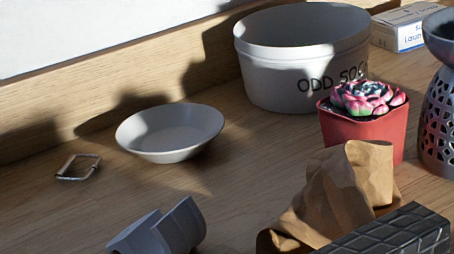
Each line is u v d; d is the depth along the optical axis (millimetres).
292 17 813
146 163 663
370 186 515
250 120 720
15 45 683
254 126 707
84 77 713
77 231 573
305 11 810
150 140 689
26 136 697
